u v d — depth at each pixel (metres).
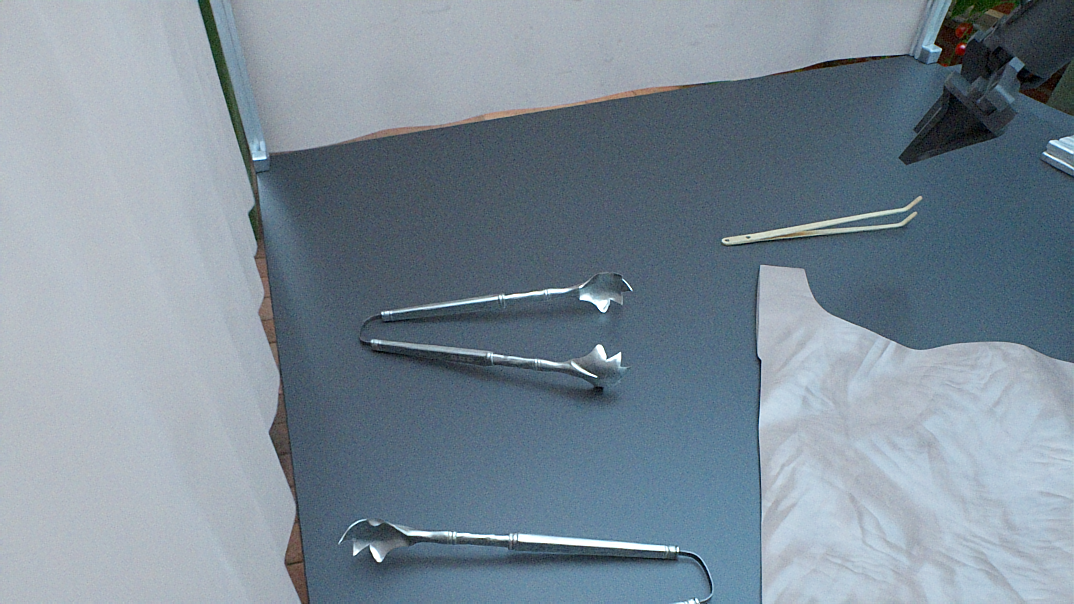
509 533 0.533
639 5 0.966
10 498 0.176
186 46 0.588
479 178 0.905
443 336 0.714
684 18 0.987
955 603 0.502
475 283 0.767
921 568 0.520
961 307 0.709
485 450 0.615
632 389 0.655
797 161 0.900
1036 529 0.535
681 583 0.525
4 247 0.183
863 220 0.812
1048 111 0.960
